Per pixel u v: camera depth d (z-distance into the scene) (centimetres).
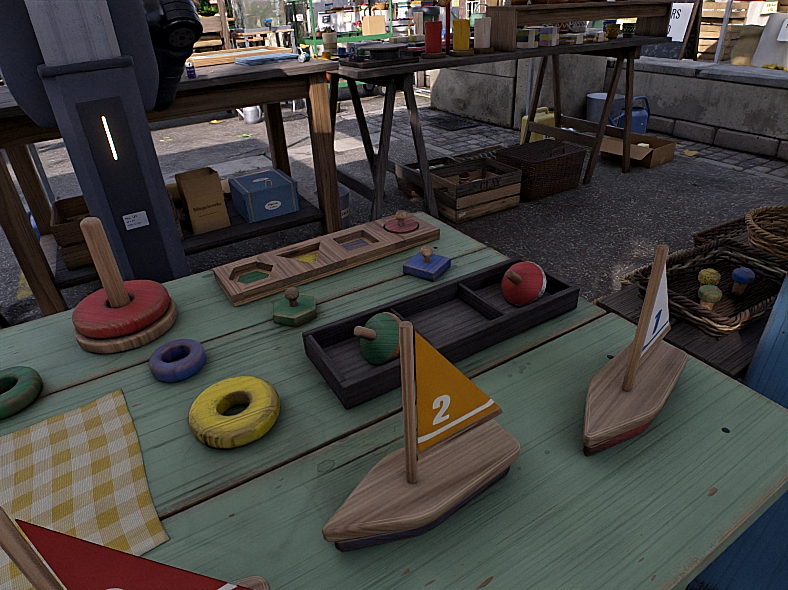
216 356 52.9
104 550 20.9
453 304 58.3
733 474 36.7
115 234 102.3
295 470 39.5
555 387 46.2
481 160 269.1
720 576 80.9
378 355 48.2
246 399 45.2
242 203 193.4
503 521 34.7
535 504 35.7
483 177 273.9
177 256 112.0
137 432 43.8
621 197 263.0
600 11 226.1
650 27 258.3
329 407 45.5
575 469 38.2
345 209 232.2
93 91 89.9
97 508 37.0
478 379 47.8
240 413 42.5
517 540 33.4
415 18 567.3
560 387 46.2
